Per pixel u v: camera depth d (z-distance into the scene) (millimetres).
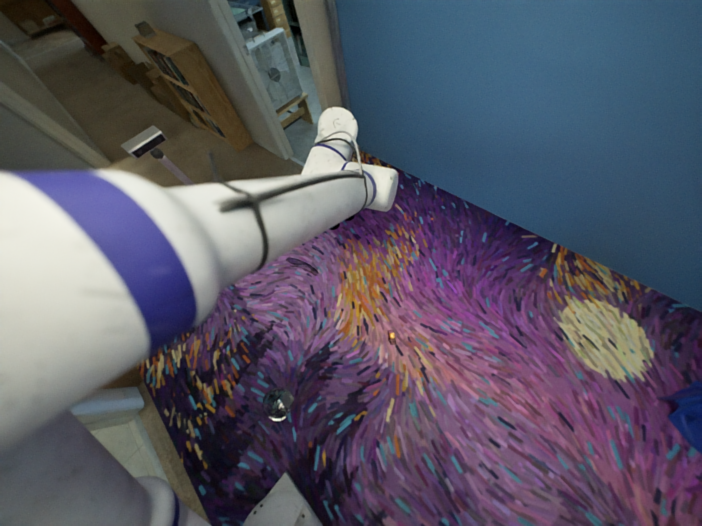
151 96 3486
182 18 1780
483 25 518
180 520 376
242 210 172
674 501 484
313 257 878
